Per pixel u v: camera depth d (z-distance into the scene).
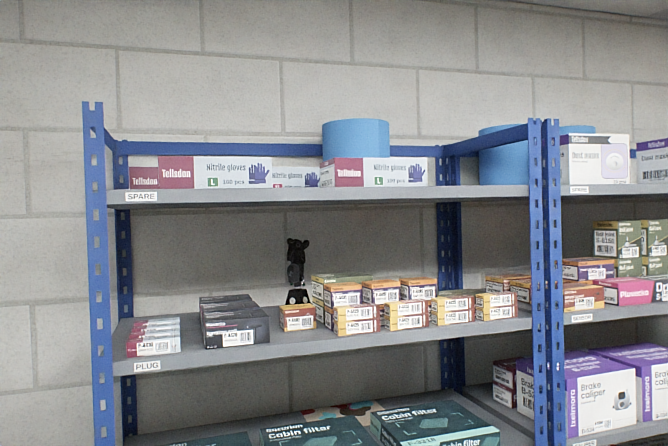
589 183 1.330
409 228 1.594
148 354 0.949
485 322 1.151
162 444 1.276
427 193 1.103
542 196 1.217
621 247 1.426
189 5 1.387
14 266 1.264
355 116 1.536
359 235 1.543
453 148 1.555
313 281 1.237
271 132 1.460
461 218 1.649
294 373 1.483
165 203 0.940
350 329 1.067
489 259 1.682
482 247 1.674
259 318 1.012
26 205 1.273
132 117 1.345
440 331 1.114
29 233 1.274
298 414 1.443
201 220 1.401
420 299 1.139
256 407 1.451
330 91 1.512
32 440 1.279
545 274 1.216
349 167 1.131
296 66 1.480
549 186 1.196
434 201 1.442
